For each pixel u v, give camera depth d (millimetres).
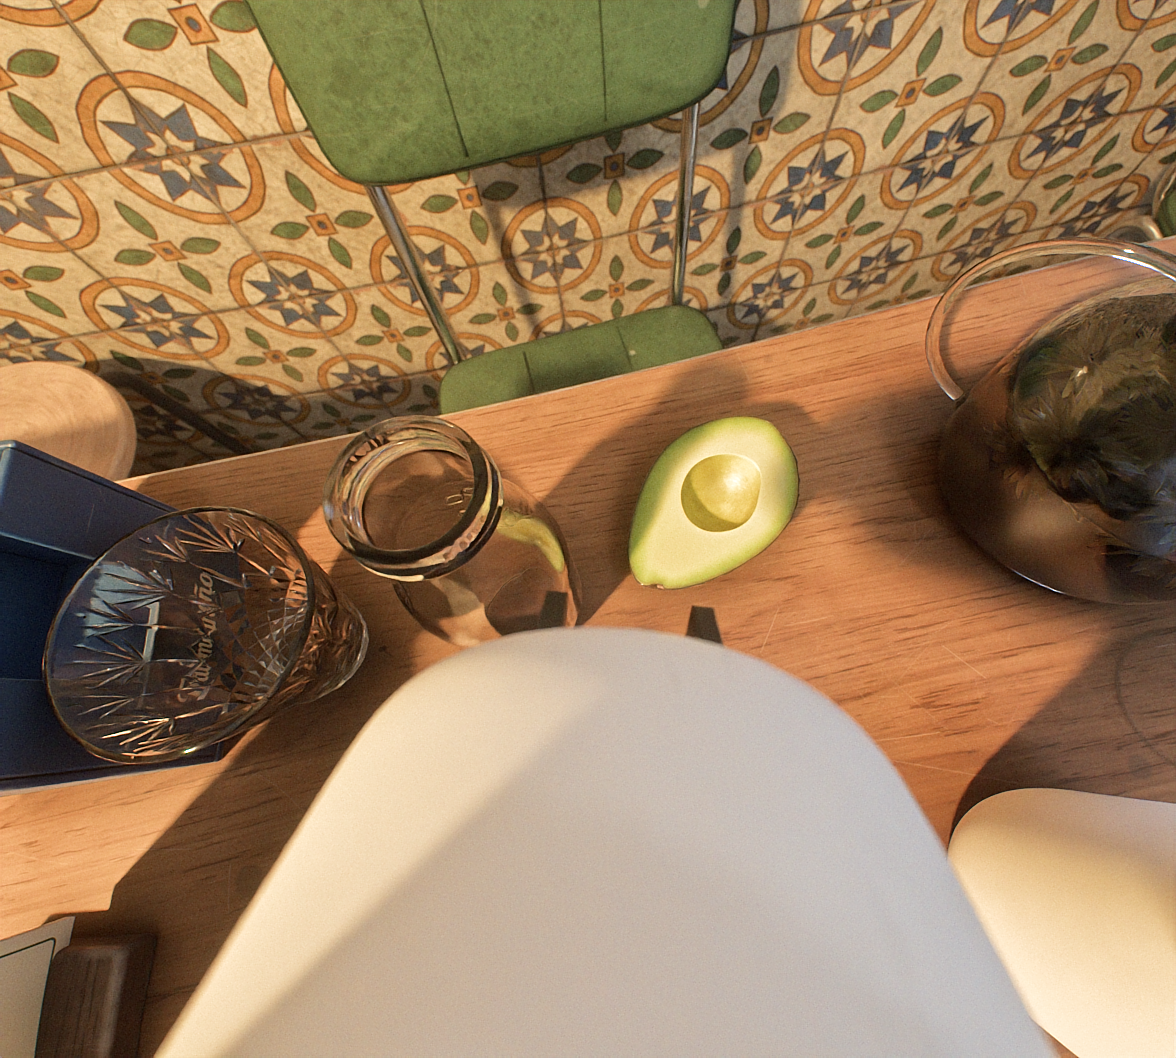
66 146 564
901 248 941
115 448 654
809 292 990
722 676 57
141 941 214
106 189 609
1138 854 136
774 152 721
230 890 225
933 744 225
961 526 255
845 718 62
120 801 239
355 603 262
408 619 257
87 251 669
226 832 232
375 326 851
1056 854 157
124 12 479
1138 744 221
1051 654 234
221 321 795
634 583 255
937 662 235
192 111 557
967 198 872
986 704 229
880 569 250
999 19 633
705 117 660
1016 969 164
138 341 804
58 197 608
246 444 1077
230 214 657
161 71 523
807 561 254
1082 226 996
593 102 456
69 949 208
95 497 201
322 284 765
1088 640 235
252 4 371
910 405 277
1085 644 234
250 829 232
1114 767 219
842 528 258
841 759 52
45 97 523
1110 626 236
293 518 279
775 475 230
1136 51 700
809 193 792
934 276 1031
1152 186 938
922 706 230
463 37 401
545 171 677
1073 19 649
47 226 634
